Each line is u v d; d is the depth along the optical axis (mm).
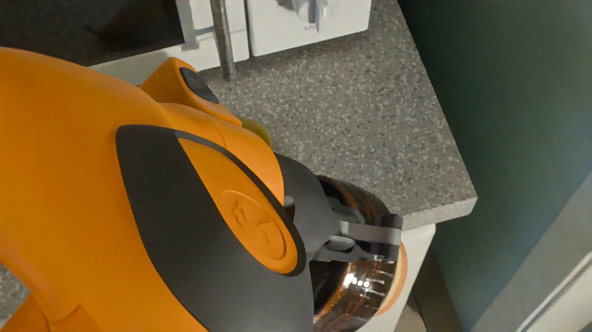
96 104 332
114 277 283
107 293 283
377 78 771
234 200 316
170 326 277
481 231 1319
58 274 290
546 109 968
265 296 290
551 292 1058
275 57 784
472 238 1376
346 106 759
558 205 1003
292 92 767
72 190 295
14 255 295
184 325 277
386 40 789
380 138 744
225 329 278
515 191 1131
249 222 311
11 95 301
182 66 472
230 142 405
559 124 944
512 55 1025
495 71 1092
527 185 1083
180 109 403
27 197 293
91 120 323
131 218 292
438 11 1255
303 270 314
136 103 356
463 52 1193
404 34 791
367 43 788
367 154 738
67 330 291
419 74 772
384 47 785
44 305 294
